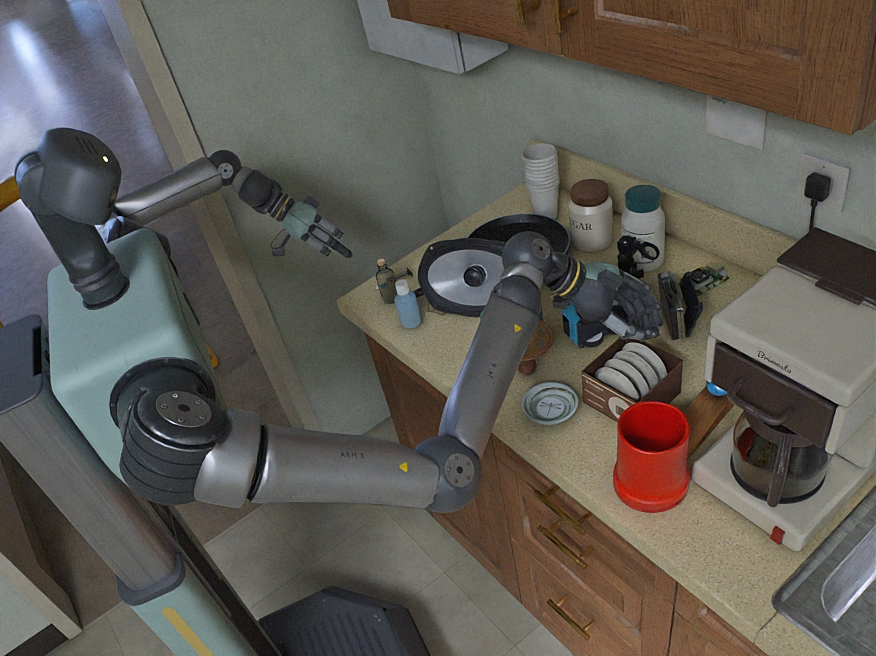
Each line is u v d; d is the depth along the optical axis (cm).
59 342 91.9
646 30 91.4
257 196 155.1
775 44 78.1
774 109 82.2
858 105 73.4
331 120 194.0
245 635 146.0
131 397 85.7
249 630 152.4
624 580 127.8
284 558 232.0
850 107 73.9
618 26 94.9
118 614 232.8
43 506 277.4
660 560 103.9
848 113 74.5
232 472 82.5
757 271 135.9
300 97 185.9
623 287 113.7
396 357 167.0
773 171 122.8
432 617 204.5
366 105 197.4
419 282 152.4
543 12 104.9
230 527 246.5
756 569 97.0
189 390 86.9
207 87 171.6
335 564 225.5
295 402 234.2
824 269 87.1
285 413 257.5
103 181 80.6
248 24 169.3
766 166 123.5
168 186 149.1
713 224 139.1
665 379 115.8
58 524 268.5
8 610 212.9
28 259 430.7
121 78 639.2
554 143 169.2
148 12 155.9
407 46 169.6
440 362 142.6
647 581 120.2
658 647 130.6
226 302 340.8
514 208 172.5
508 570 182.3
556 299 119.7
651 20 90.6
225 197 188.3
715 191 136.6
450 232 172.3
